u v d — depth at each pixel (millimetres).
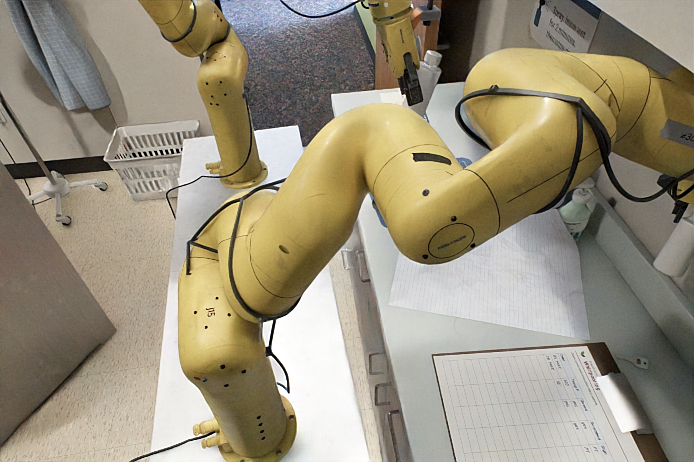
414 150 403
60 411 1745
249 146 1124
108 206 2567
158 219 2481
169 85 2501
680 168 456
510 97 374
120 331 1986
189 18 918
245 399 580
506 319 897
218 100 1013
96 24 2249
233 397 565
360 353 1880
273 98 3374
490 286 954
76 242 2374
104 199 2610
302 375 808
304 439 731
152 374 1839
